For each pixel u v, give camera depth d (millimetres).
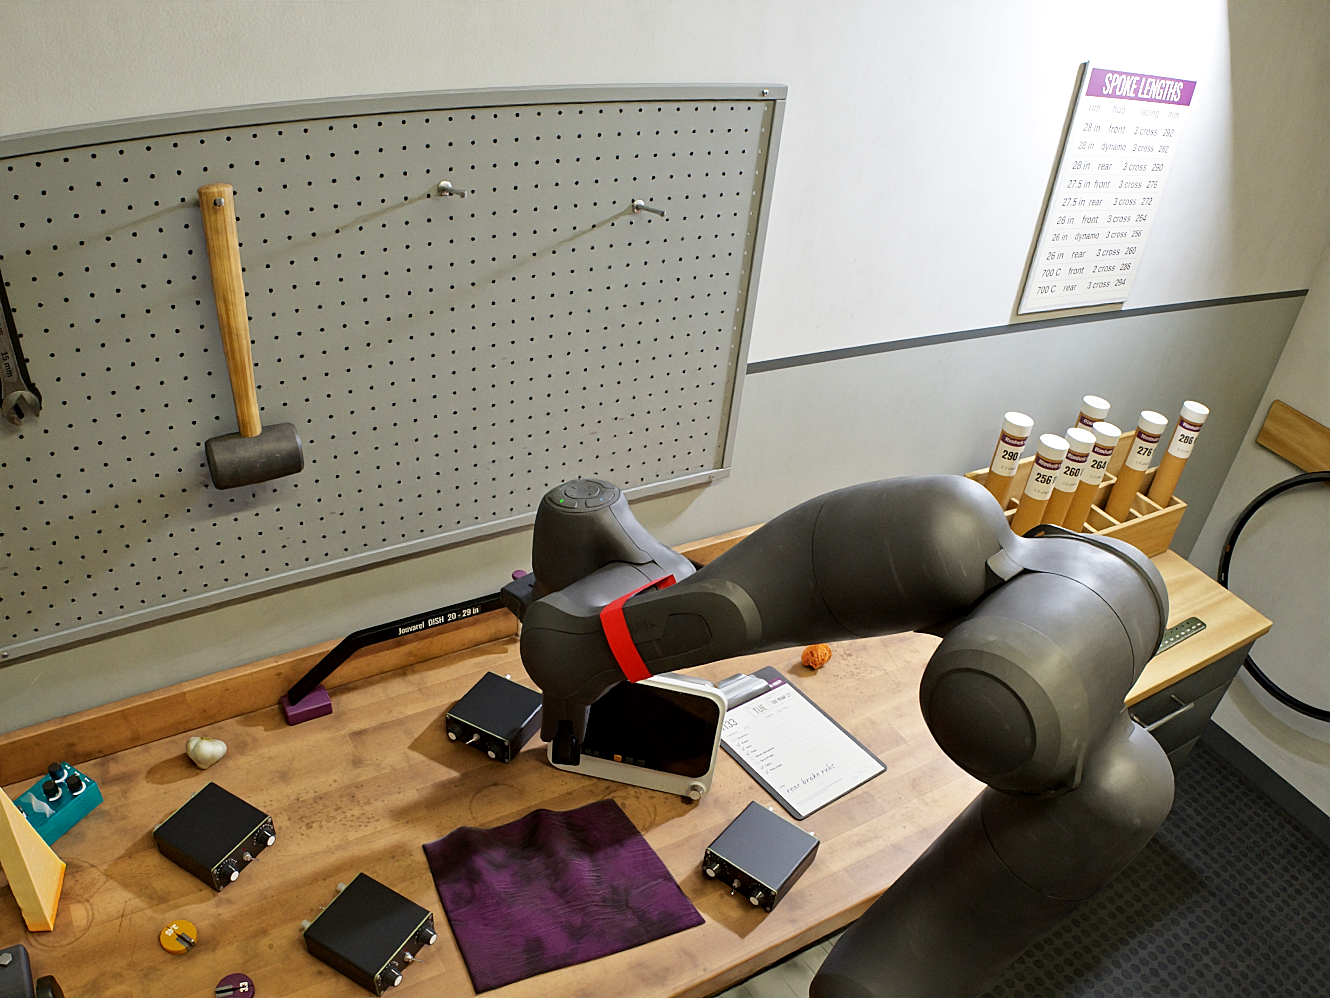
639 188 1115
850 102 1201
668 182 1129
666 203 1145
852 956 765
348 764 1223
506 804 1198
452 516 1264
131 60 783
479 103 957
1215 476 2415
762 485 1554
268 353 1009
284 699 1268
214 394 1019
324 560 1202
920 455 1716
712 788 1248
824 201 1279
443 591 1351
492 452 1237
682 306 1250
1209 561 2569
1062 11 1272
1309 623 2351
